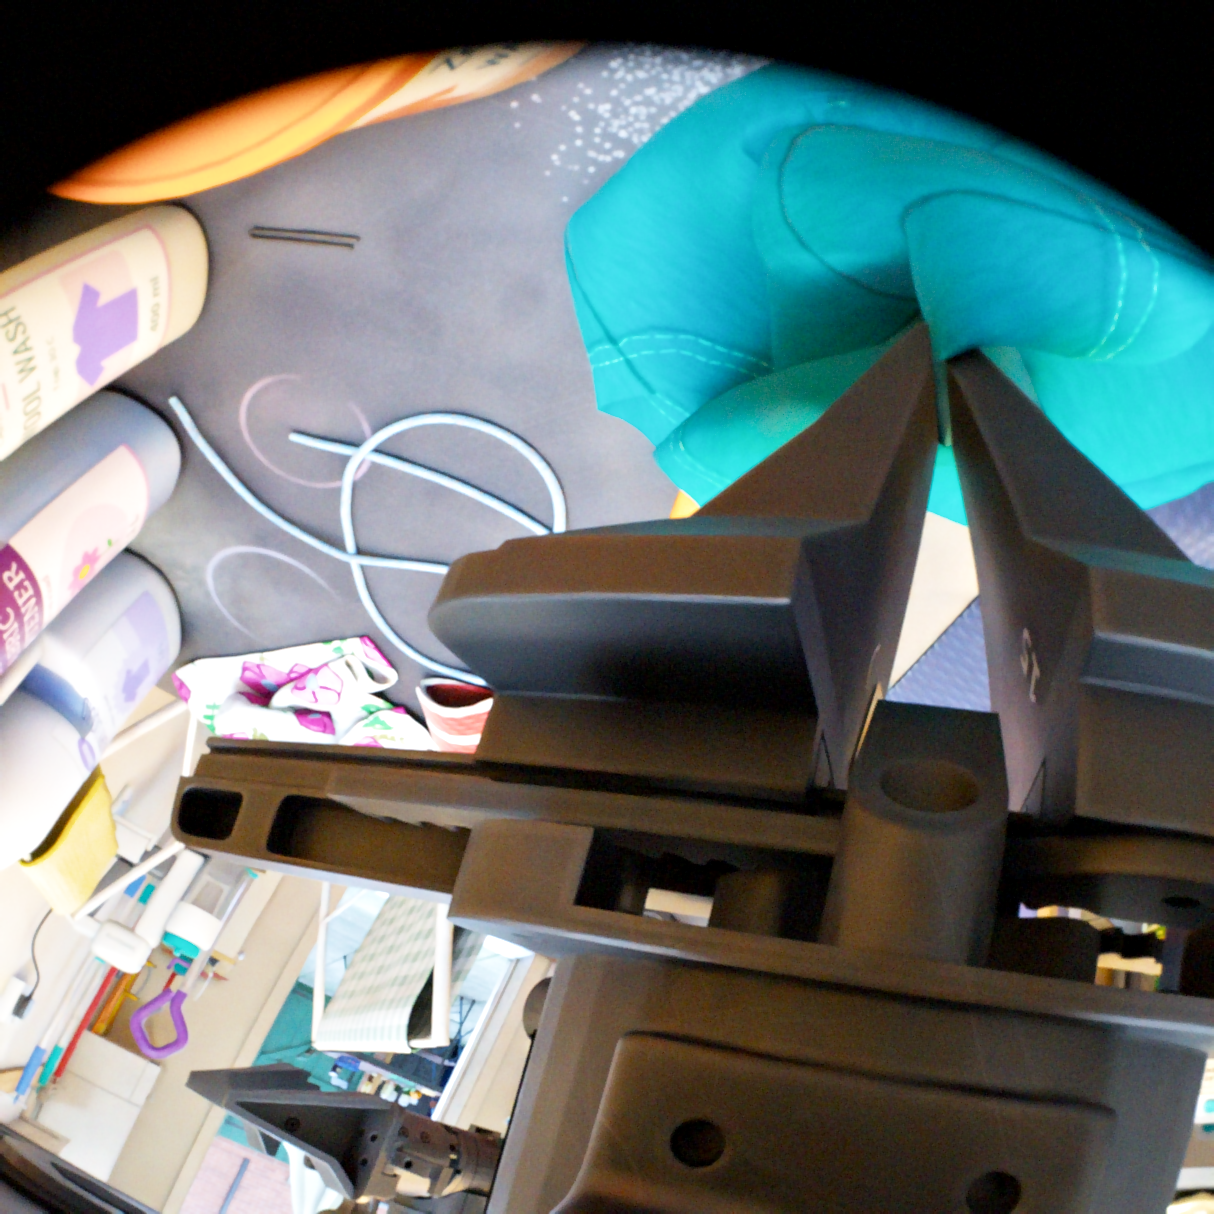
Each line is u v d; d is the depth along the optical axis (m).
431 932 0.815
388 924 1.049
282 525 0.337
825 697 0.065
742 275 0.145
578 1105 0.050
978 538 0.085
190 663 0.501
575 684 0.068
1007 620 0.074
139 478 0.286
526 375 0.233
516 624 0.059
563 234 0.166
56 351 0.168
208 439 0.298
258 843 0.089
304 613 0.409
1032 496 0.060
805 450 0.071
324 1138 0.374
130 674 0.418
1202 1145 1.274
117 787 1.199
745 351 0.168
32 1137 1.673
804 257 0.103
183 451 0.308
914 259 0.074
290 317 0.225
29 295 0.142
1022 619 0.066
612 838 0.066
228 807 0.103
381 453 0.286
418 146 0.148
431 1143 0.435
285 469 0.307
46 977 1.415
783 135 0.084
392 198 0.169
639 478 0.265
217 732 0.519
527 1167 0.053
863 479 0.067
